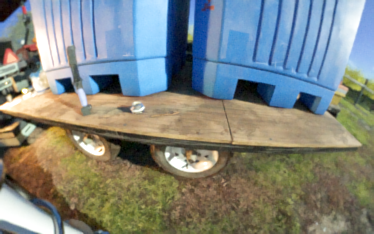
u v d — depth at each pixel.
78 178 0.774
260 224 0.636
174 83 0.955
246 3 0.428
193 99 0.740
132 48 0.541
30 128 0.970
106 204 0.669
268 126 0.566
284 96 0.684
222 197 0.816
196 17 0.582
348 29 0.345
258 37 0.522
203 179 0.943
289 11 0.406
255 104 0.756
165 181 0.903
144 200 0.757
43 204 0.194
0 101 0.600
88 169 0.856
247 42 0.537
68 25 0.430
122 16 0.446
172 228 0.623
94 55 0.553
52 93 0.773
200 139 0.484
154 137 0.497
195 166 0.899
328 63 0.506
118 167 0.947
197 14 0.568
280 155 1.156
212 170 0.849
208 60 0.660
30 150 0.809
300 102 0.904
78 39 0.490
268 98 0.742
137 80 0.645
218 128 0.530
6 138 0.632
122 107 0.619
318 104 0.686
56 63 0.560
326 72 0.540
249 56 0.575
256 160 1.106
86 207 0.610
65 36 0.466
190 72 1.272
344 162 0.998
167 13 0.536
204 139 0.483
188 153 0.782
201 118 0.582
